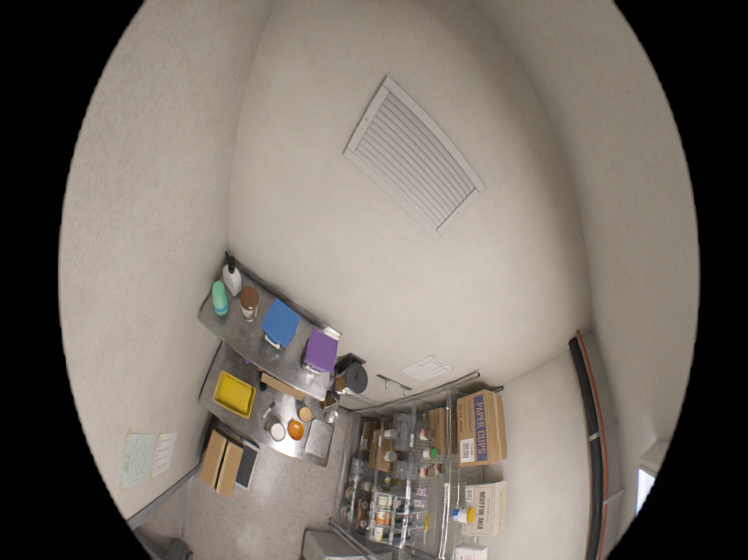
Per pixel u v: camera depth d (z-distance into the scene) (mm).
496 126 344
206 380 834
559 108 210
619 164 108
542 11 73
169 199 256
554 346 839
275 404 1084
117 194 87
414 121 375
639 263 122
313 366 696
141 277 214
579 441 504
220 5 95
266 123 407
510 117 320
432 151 408
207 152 333
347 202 538
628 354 214
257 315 769
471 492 773
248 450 1188
